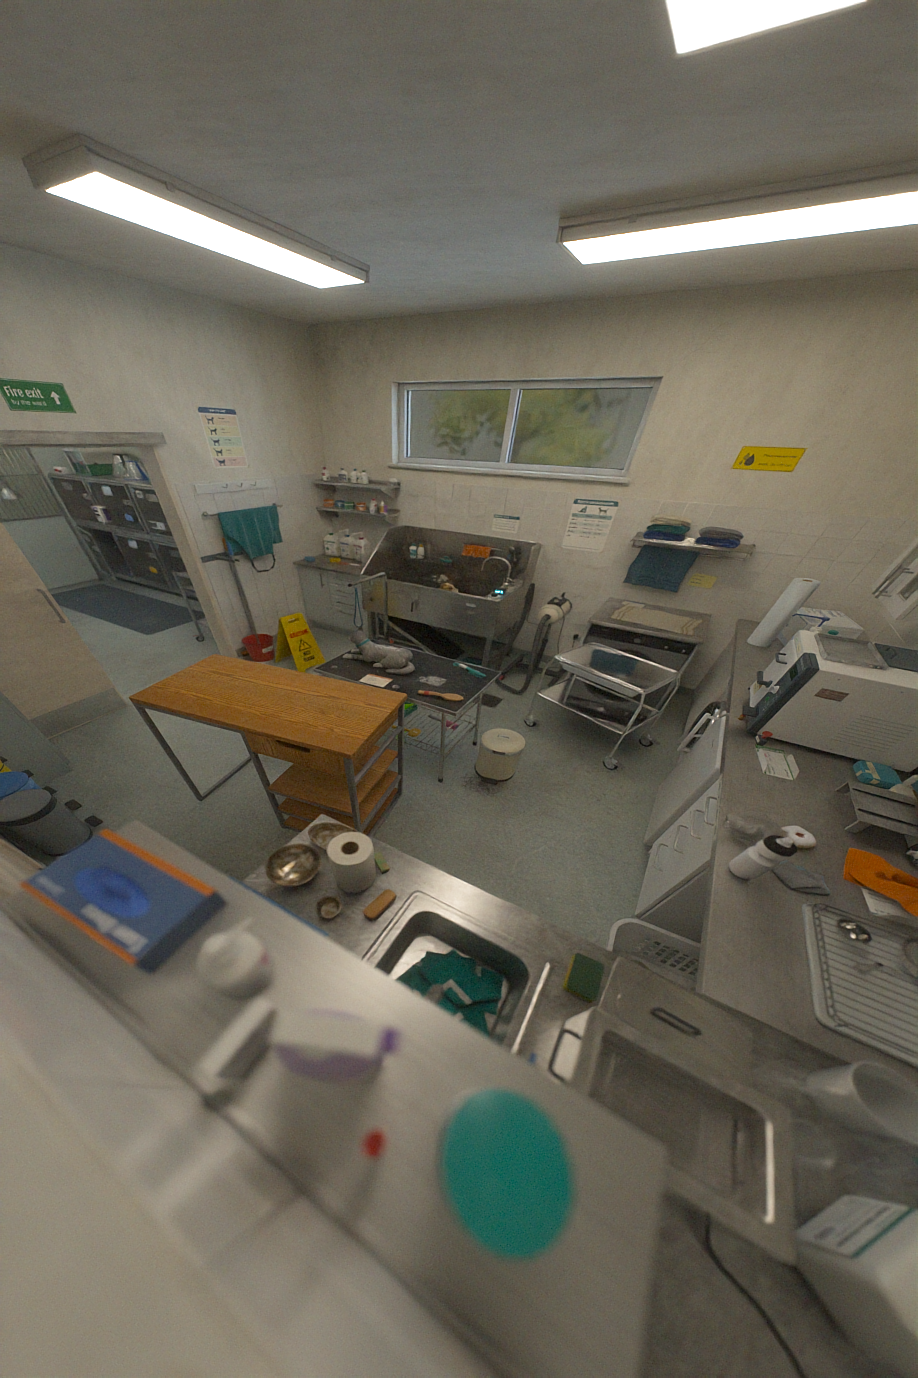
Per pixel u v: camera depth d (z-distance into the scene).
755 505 2.545
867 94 0.913
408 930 1.110
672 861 1.691
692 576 2.943
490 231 1.583
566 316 2.405
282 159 1.195
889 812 1.349
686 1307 0.606
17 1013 0.313
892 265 1.772
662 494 2.729
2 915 0.554
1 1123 0.208
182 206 1.348
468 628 3.394
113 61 0.888
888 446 2.149
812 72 0.863
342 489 3.837
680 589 3.035
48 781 2.504
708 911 1.125
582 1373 0.317
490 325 2.592
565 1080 0.707
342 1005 0.516
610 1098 0.734
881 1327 0.528
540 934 1.054
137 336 2.325
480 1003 1.040
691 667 3.364
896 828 1.293
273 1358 0.179
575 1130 0.428
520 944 1.029
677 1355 0.574
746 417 2.323
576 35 0.799
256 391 2.982
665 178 1.229
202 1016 0.503
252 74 0.910
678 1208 0.684
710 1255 0.645
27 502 5.611
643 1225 0.378
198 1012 0.506
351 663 2.467
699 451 2.508
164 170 1.264
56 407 2.187
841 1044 0.877
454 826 2.304
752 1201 0.605
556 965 0.993
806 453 2.303
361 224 1.559
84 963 0.549
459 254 1.795
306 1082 0.454
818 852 1.287
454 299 2.402
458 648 4.036
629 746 2.942
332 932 1.045
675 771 2.339
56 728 2.845
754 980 0.977
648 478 2.710
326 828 1.306
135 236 1.718
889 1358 0.529
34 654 2.552
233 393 2.863
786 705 1.643
